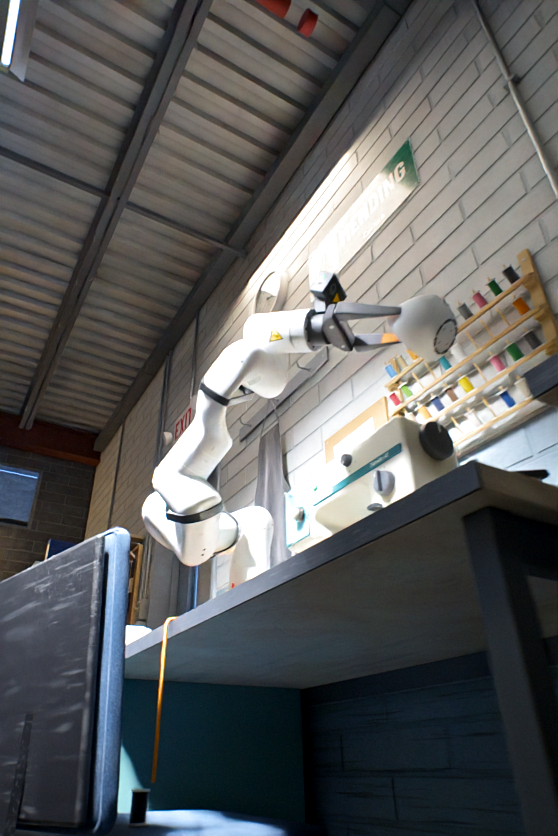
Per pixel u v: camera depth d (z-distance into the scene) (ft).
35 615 3.290
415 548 2.091
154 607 10.800
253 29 9.045
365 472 3.441
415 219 6.458
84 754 2.575
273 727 5.337
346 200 8.085
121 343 15.521
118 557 3.041
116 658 2.807
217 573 8.574
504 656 1.561
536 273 4.640
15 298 13.919
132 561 12.014
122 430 16.871
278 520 6.996
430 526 1.903
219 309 11.905
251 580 2.718
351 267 7.444
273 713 5.401
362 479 3.463
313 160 9.556
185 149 10.777
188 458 3.352
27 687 3.103
